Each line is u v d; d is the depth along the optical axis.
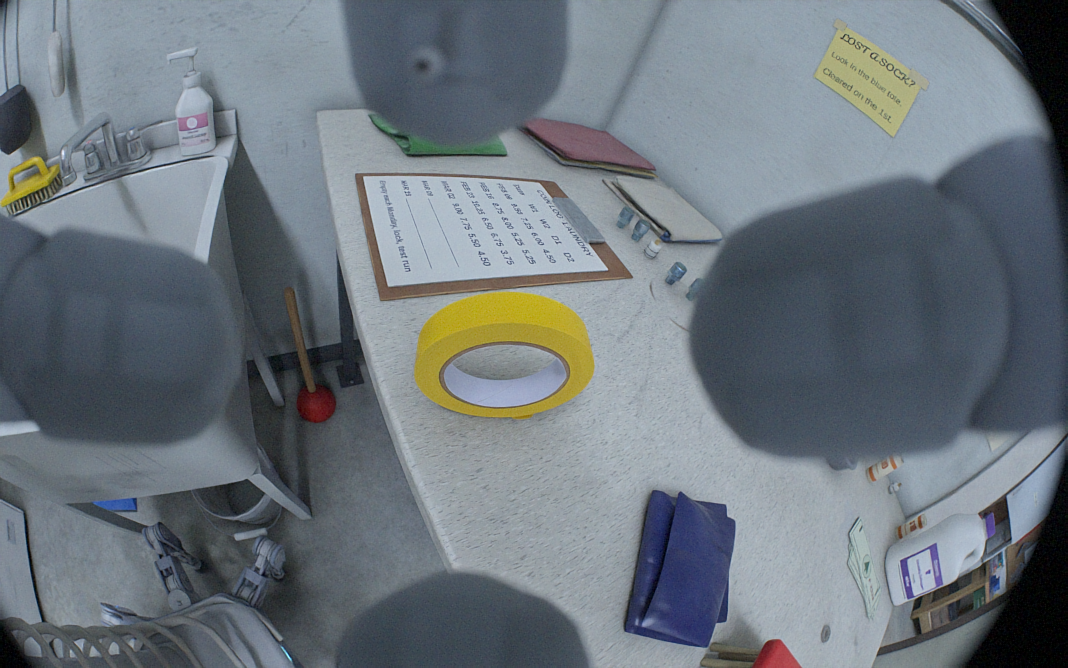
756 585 0.214
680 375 0.363
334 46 0.481
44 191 0.244
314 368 1.168
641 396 0.327
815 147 0.458
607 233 0.513
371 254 0.341
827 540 0.257
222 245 0.460
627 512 0.245
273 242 0.745
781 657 0.112
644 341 0.381
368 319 0.295
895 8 0.168
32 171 0.223
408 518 0.950
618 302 0.411
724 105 0.602
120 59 0.253
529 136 0.682
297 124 0.567
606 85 0.795
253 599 0.487
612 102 0.849
